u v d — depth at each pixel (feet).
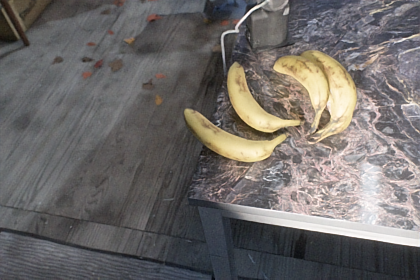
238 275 4.332
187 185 5.124
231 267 2.878
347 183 2.077
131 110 6.066
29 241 4.775
